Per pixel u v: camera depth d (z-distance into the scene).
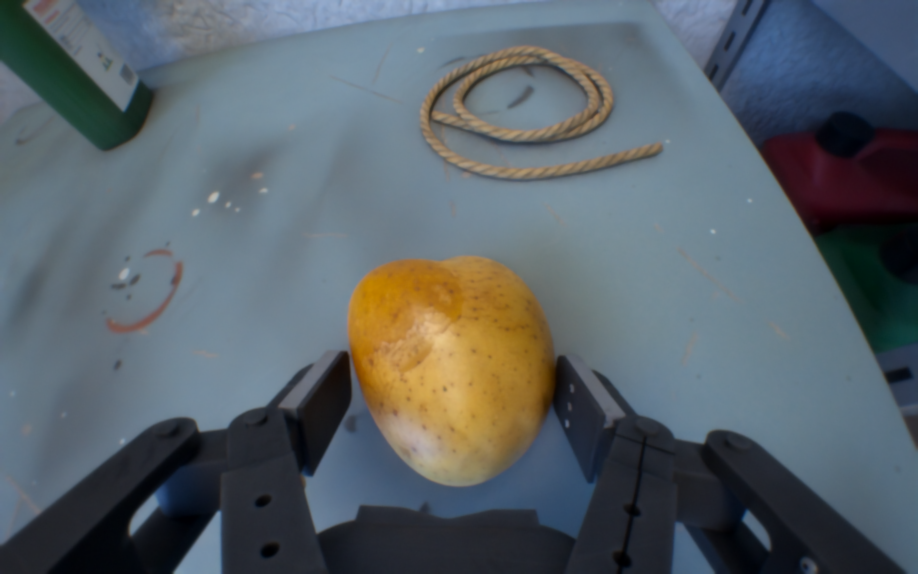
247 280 0.188
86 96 0.236
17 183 0.280
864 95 0.388
